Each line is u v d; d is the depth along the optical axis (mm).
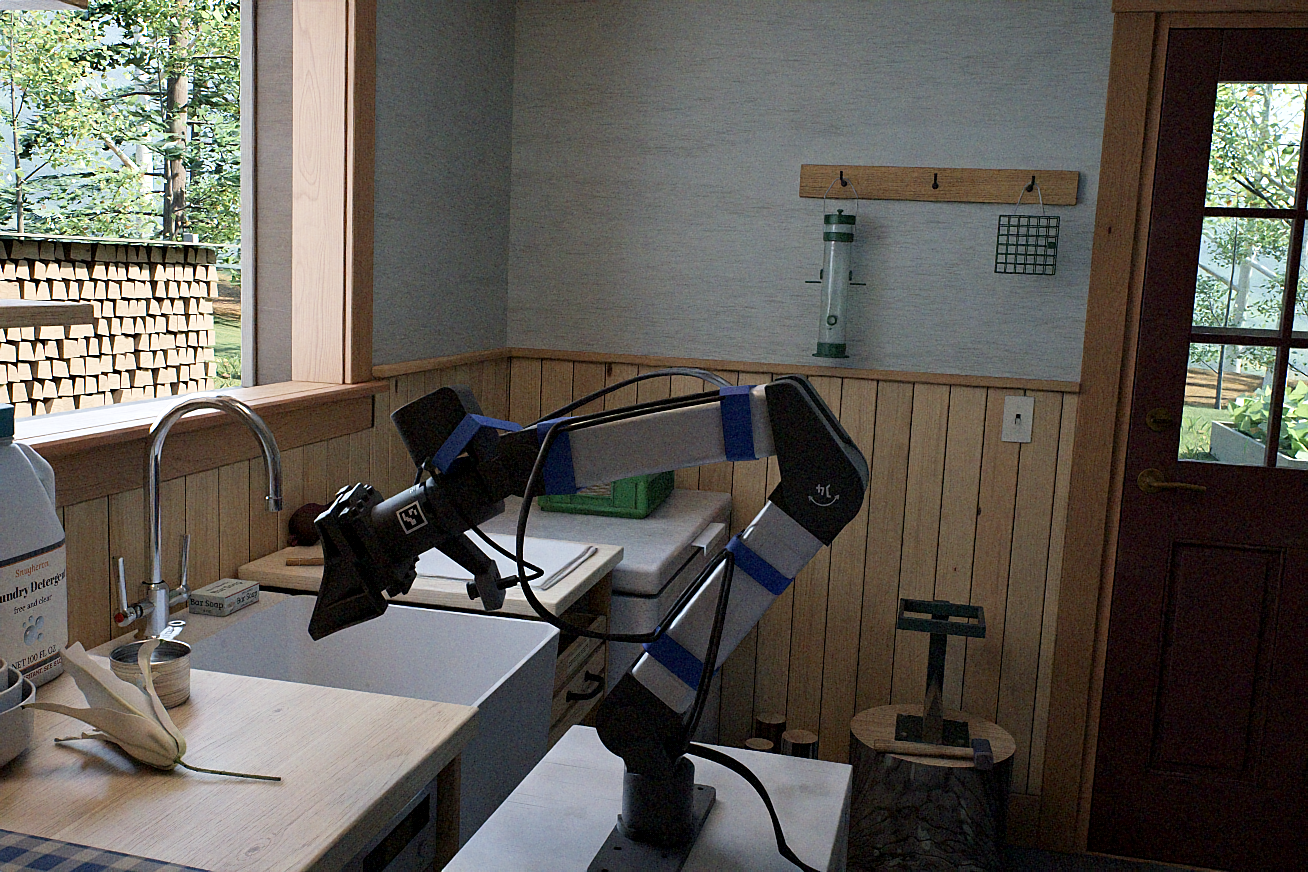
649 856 1001
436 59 2653
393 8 2433
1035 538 2955
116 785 1051
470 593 1073
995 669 3018
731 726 3199
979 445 2959
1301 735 2879
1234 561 2872
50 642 1281
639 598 2293
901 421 2995
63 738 1136
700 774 1193
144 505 1664
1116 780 2994
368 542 1028
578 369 3175
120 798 1026
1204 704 2929
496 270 3110
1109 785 3000
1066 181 2828
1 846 925
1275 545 2840
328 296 2326
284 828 986
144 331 7578
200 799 1031
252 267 2367
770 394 939
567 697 2037
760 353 3067
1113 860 3005
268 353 2393
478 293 3000
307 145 2297
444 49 2690
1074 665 2966
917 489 3007
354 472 2396
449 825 1284
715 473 3123
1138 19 2752
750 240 3037
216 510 1936
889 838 2713
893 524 3032
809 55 2947
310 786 1066
